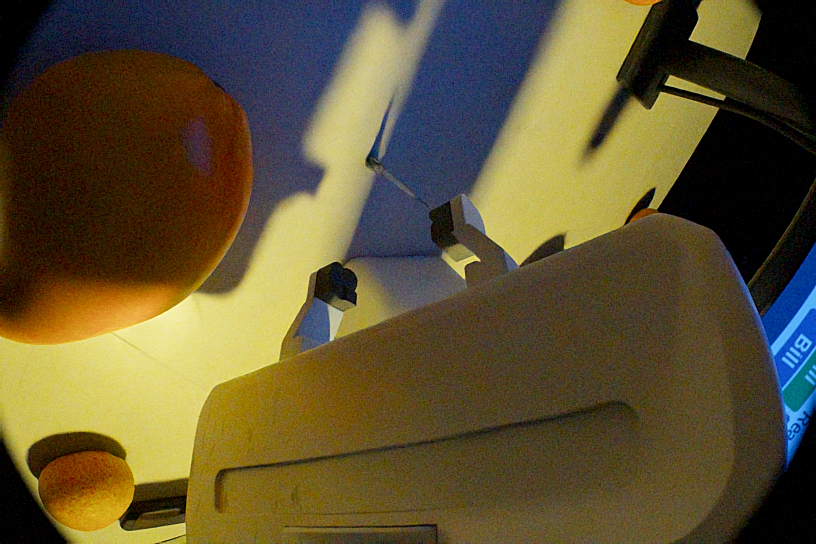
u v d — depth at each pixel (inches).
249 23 5.23
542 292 3.56
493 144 9.99
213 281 7.43
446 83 7.95
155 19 4.51
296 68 6.02
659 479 2.30
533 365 3.29
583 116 11.75
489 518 2.84
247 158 4.63
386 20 6.39
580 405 2.91
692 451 2.21
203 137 3.88
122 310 4.25
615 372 2.86
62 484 6.72
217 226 4.41
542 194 13.05
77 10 3.88
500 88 8.95
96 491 7.13
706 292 2.59
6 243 3.32
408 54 7.04
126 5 4.21
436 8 6.78
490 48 8.06
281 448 4.75
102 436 7.87
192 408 9.11
